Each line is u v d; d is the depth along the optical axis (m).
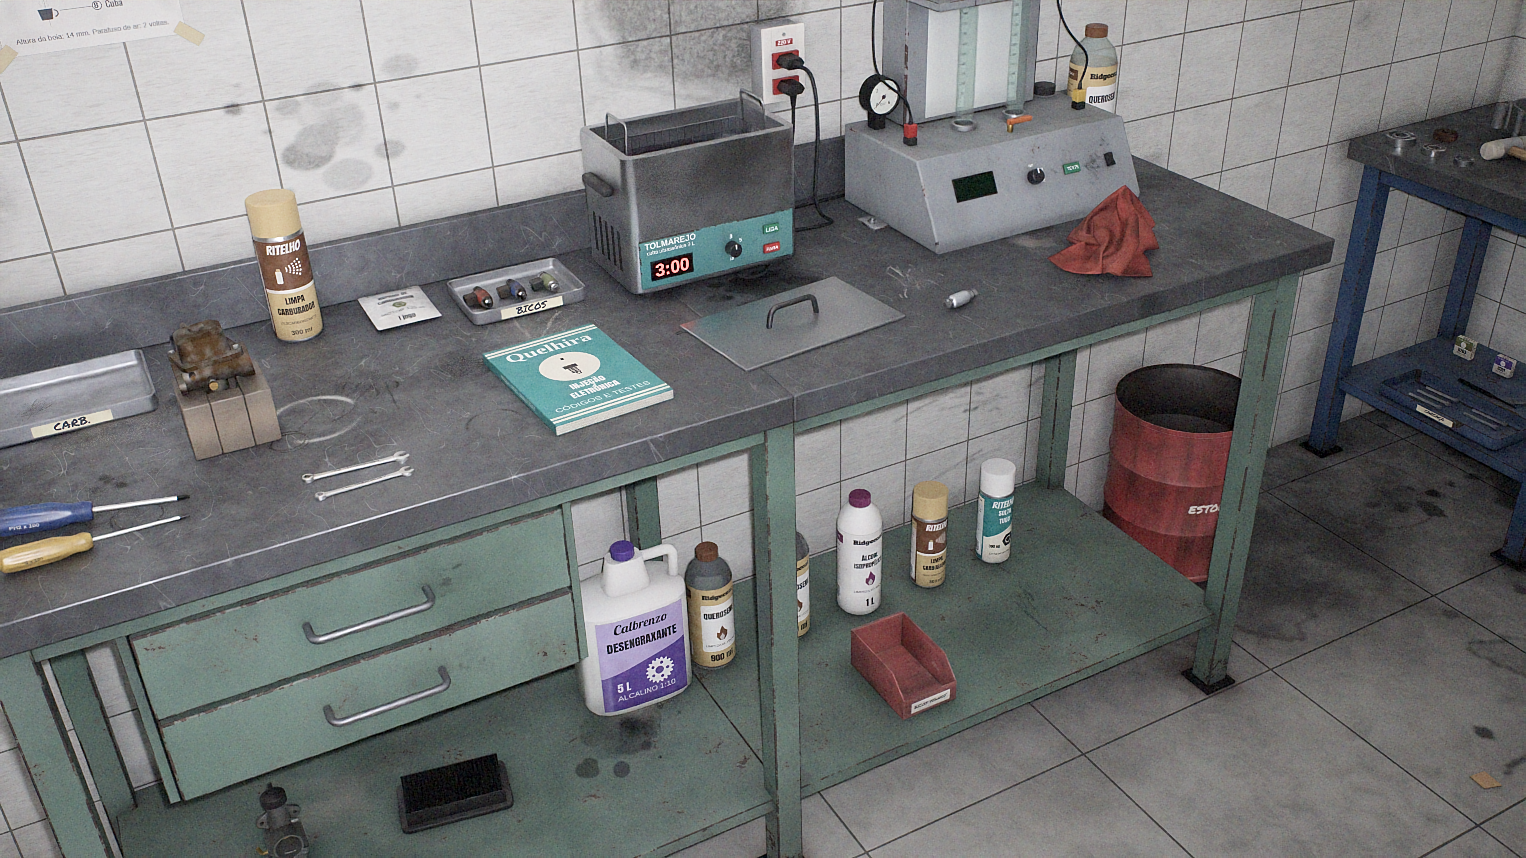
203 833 2.084
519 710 2.302
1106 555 2.636
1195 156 2.723
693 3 2.067
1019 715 2.505
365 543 1.512
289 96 1.846
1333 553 2.907
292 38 1.816
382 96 1.906
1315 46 2.750
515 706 2.311
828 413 1.810
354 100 1.890
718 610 2.310
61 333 1.818
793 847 2.169
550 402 1.686
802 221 2.210
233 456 1.622
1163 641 2.435
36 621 1.371
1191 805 2.305
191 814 2.118
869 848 2.243
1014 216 2.127
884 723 2.251
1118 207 2.012
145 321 1.863
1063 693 2.553
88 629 1.401
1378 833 2.242
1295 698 2.524
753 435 1.765
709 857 2.236
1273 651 2.639
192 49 1.763
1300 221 2.964
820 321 1.881
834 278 2.003
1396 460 3.216
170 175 1.818
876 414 2.616
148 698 1.551
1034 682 2.328
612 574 2.198
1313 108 2.827
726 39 2.119
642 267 1.926
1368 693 2.531
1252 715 2.489
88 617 1.395
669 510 2.475
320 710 1.631
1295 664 2.605
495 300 1.971
